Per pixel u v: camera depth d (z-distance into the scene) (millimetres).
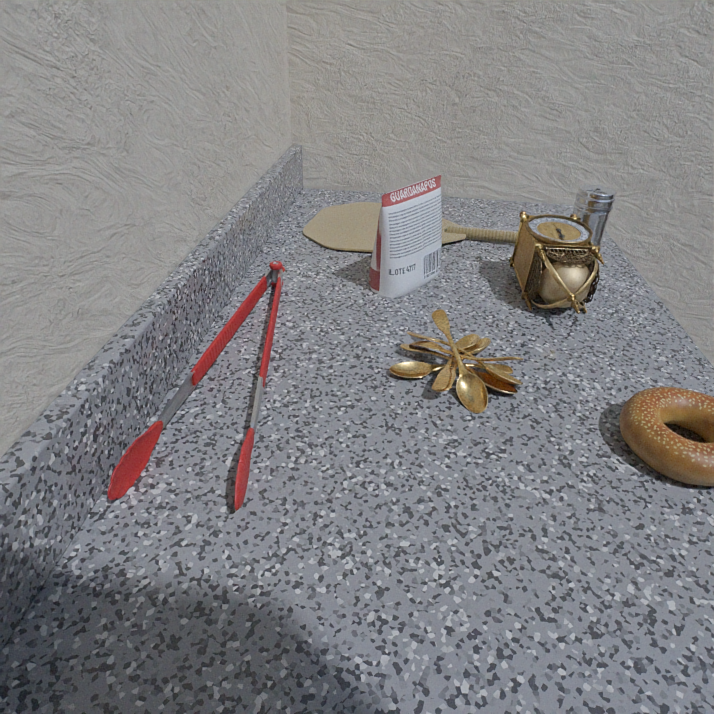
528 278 625
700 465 378
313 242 775
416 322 589
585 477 401
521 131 909
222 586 319
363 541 349
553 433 442
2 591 277
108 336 405
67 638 288
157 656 282
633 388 498
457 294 649
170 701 264
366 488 387
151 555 335
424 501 378
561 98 873
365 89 898
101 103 368
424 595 317
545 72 854
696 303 1053
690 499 385
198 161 548
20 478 286
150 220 456
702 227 966
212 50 557
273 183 777
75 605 305
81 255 361
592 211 715
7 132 283
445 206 930
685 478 385
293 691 270
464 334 571
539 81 862
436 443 429
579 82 856
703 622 306
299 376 499
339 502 375
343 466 405
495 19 820
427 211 626
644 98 858
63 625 294
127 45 393
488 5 810
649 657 288
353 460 410
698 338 1097
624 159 916
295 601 312
